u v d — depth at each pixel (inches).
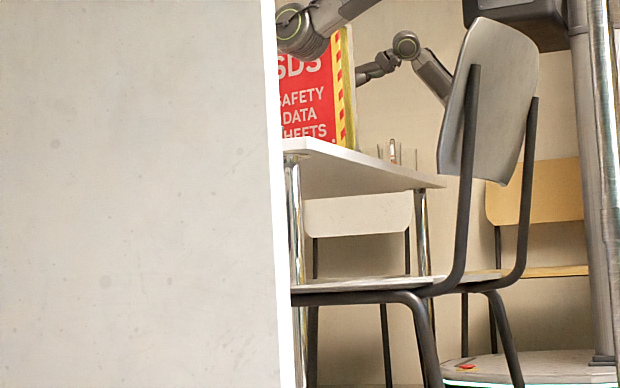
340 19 82.12
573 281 129.12
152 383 48.83
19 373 51.58
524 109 63.21
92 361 50.10
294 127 92.30
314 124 90.88
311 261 142.05
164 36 49.81
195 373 48.04
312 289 55.92
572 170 128.38
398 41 103.82
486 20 54.40
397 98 139.03
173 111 49.37
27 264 51.83
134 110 50.16
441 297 135.08
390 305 137.53
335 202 137.16
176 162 49.13
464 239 53.49
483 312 132.96
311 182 101.88
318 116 90.63
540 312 130.34
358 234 134.27
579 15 80.44
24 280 51.83
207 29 48.98
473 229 134.12
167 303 48.82
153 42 50.01
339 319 140.03
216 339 47.76
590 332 127.99
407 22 139.21
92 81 51.13
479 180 134.24
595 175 78.55
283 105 93.22
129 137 50.16
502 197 130.44
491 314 127.63
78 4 51.72
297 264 76.91
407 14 139.29
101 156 50.67
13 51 52.97
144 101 49.98
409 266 131.40
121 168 50.21
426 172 136.90
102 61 51.00
